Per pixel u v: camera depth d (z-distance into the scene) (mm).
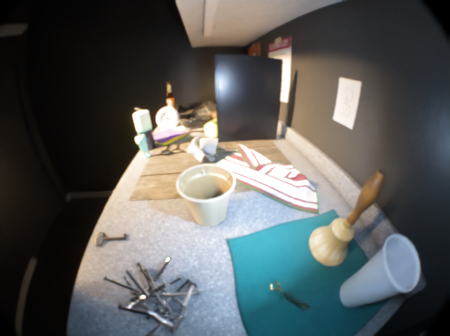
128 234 238
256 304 143
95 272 161
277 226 248
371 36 114
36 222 810
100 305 116
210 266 198
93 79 861
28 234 626
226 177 266
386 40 85
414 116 93
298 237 225
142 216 278
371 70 158
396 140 145
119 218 269
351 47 180
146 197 321
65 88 805
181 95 1101
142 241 229
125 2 531
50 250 782
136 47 810
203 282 176
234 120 504
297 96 467
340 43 205
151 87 1024
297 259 192
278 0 220
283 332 102
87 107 982
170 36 814
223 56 380
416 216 95
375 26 89
